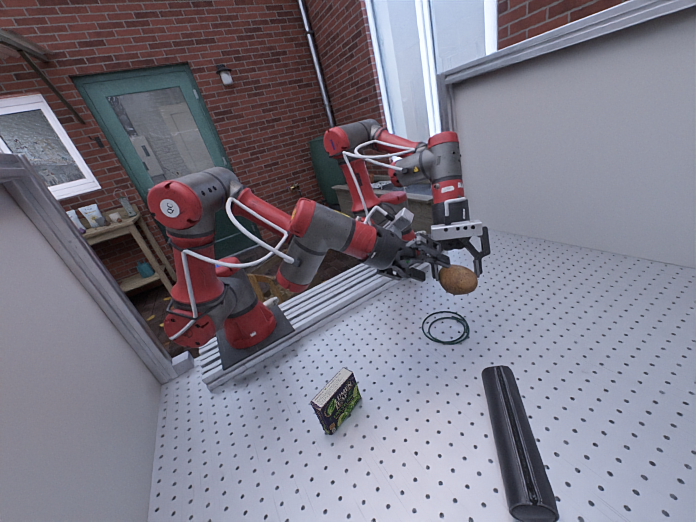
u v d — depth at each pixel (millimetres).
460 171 559
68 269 554
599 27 580
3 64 2368
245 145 3453
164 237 3332
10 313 373
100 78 2716
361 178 740
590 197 753
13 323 370
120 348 600
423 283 843
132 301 3127
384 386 551
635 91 603
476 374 528
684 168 590
